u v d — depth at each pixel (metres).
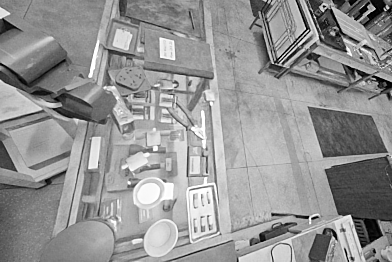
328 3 4.057
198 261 0.550
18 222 0.969
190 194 0.612
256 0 3.276
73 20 1.532
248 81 2.312
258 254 0.760
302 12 1.871
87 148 0.538
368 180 1.903
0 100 0.479
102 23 0.711
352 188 2.038
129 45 0.718
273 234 1.257
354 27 2.907
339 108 3.213
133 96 0.895
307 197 2.033
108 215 0.612
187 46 0.839
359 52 2.552
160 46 0.765
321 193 2.165
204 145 1.669
